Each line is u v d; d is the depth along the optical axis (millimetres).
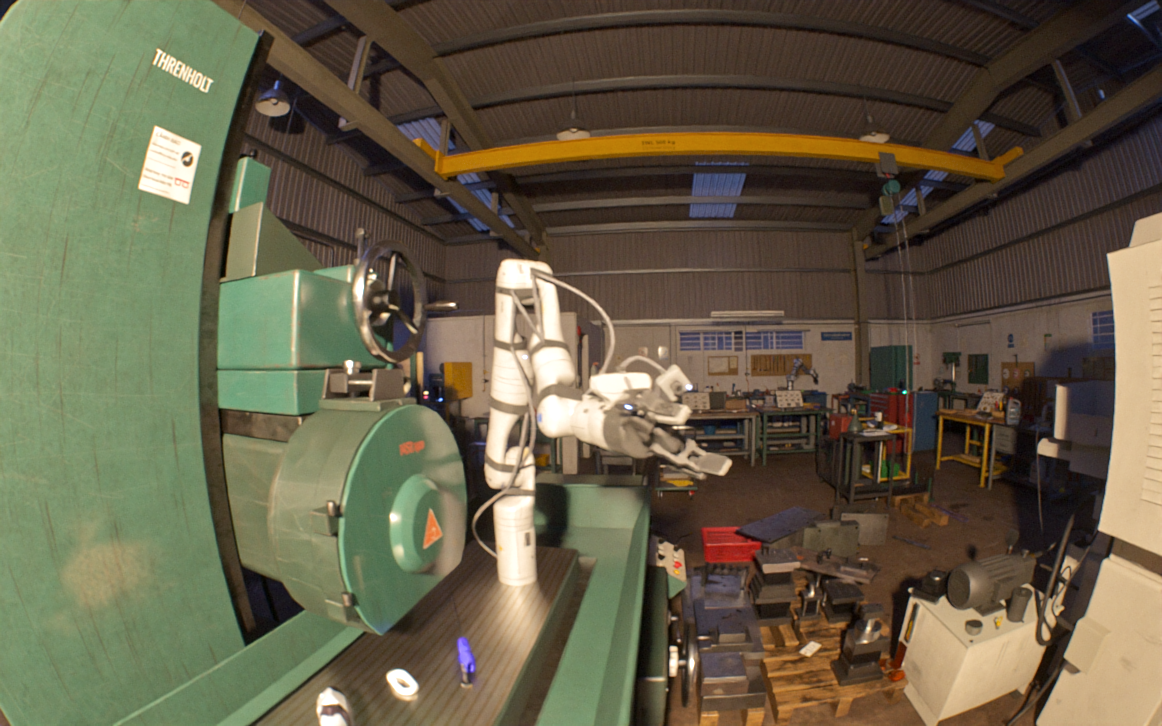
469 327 6536
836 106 5271
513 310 863
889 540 3048
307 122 5465
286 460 584
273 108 3573
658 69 5035
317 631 738
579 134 5122
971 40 3165
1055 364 4490
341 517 528
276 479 566
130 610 364
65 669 179
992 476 3647
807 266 9355
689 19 3922
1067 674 635
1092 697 440
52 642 179
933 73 4036
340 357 760
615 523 1642
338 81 2870
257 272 670
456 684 573
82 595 277
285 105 3596
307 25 3394
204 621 519
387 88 5127
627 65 4985
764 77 4900
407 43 3839
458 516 890
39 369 276
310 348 676
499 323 900
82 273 353
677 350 9659
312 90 2642
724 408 6855
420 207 8871
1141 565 484
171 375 549
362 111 3312
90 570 310
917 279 8894
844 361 9052
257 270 670
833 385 9085
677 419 457
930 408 5794
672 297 9831
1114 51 1621
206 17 469
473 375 6511
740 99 5511
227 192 667
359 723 436
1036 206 4693
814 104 5355
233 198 682
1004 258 5852
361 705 477
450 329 6584
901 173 6332
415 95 5367
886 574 2497
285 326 643
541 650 760
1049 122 3816
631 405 499
